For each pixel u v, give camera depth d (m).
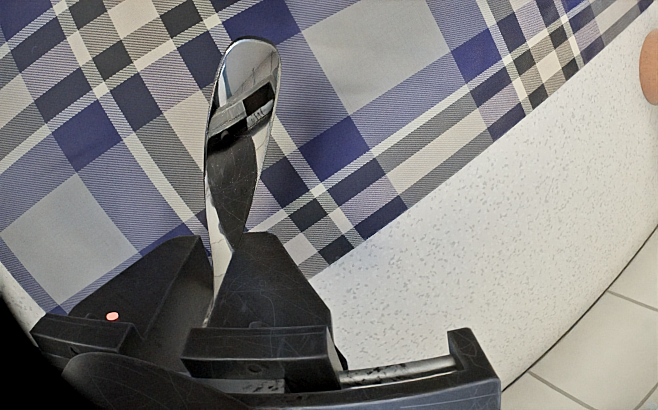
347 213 0.198
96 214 0.135
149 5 0.146
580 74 0.283
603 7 0.292
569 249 0.295
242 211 0.127
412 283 0.222
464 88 0.230
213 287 0.136
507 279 0.262
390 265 0.214
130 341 0.068
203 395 0.051
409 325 0.223
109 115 0.139
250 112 0.116
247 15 0.169
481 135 0.238
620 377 0.241
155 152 0.150
